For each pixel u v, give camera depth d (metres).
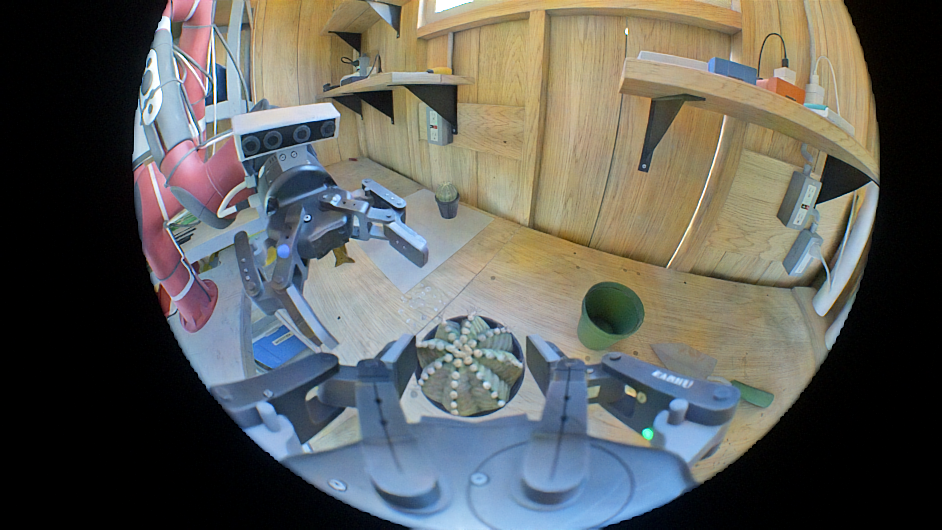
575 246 0.478
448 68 0.531
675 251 0.393
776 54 0.152
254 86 0.459
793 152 0.171
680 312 0.251
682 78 0.120
